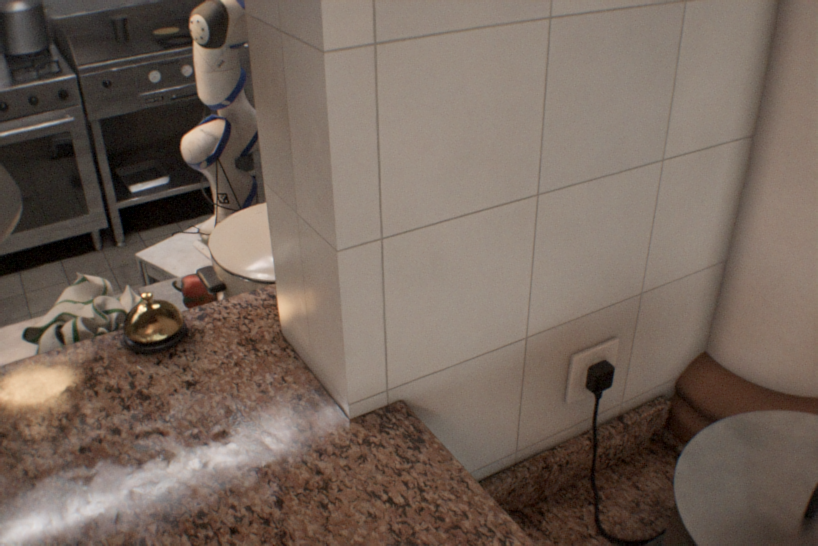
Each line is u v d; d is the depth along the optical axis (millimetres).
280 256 943
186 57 3425
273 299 1104
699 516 709
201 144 1865
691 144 976
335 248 773
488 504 773
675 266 1080
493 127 799
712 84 944
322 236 796
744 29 929
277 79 783
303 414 894
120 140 4157
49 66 3349
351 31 669
